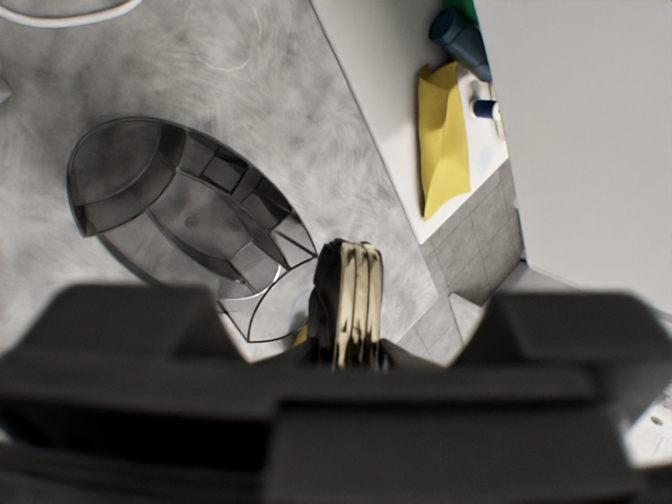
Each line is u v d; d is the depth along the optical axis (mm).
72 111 254
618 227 282
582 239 322
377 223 459
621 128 227
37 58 230
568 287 2206
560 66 232
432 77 488
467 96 546
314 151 379
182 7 271
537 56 240
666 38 171
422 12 453
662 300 290
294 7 318
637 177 241
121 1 247
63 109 250
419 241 593
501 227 2292
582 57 216
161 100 286
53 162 257
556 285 2253
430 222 590
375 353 133
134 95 274
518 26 235
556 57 230
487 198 2109
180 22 274
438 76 497
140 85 274
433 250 1983
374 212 450
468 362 50
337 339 133
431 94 470
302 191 386
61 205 269
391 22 434
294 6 318
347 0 394
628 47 190
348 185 416
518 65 256
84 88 253
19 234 258
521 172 327
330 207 412
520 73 259
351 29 409
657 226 252
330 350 146
